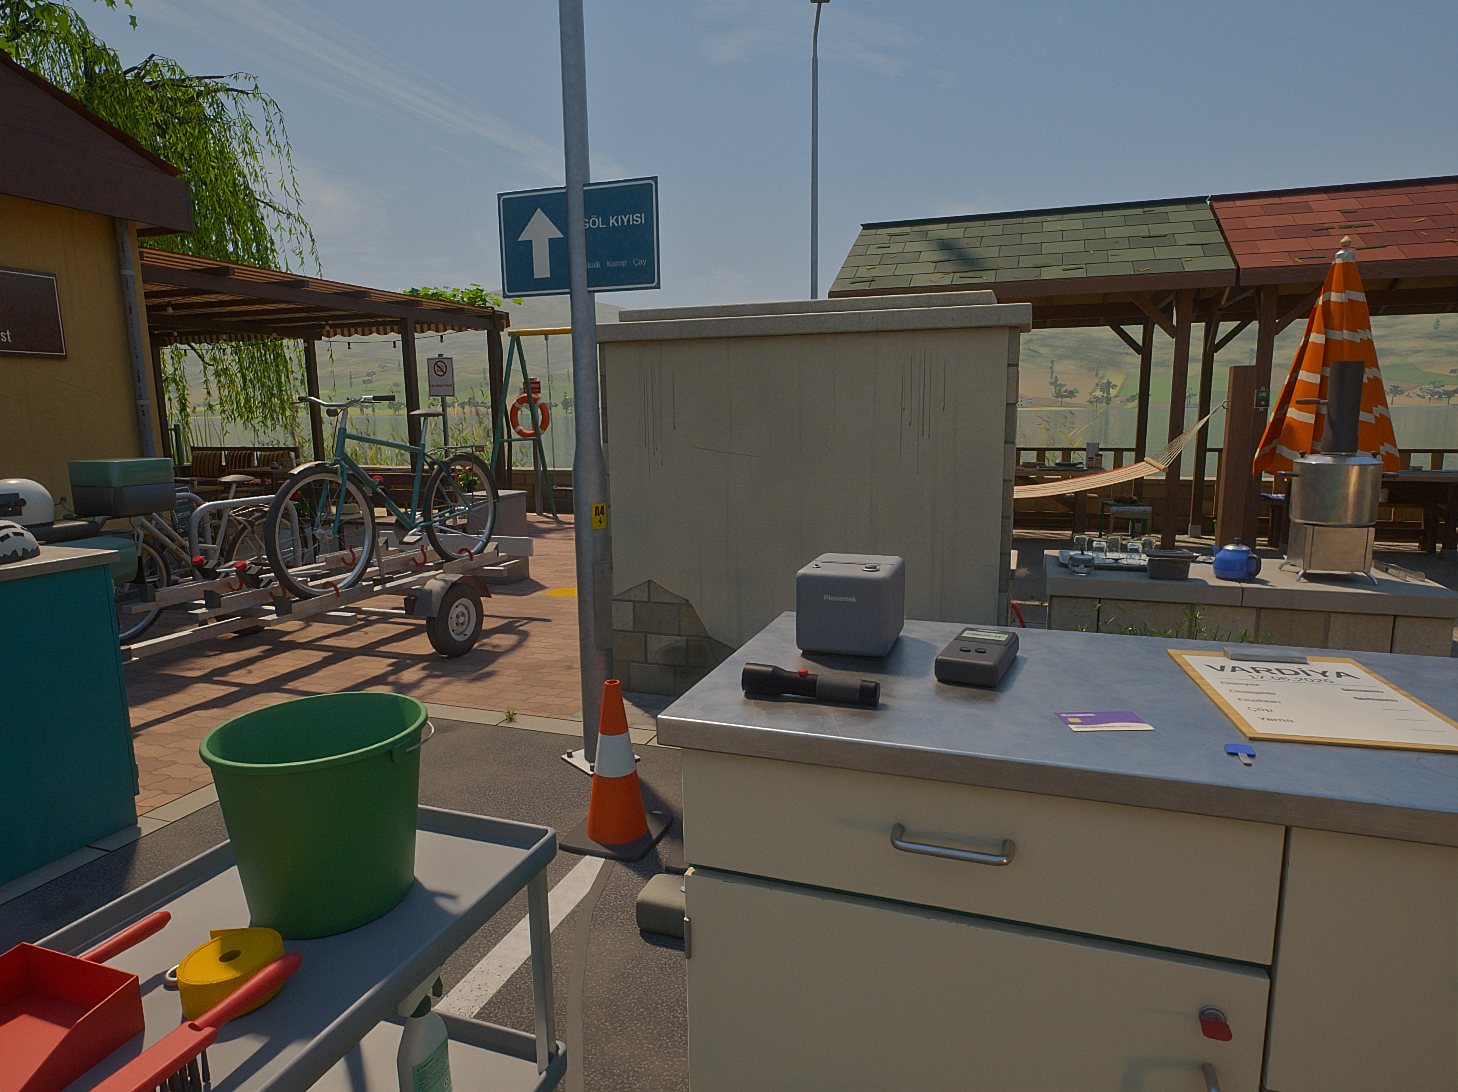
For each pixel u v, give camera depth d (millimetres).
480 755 3269
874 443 3428
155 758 3272
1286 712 914
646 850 2523
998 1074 891
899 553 3465
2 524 2457
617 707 2551
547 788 2977
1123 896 820
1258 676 1037
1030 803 835
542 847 1345
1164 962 817
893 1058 928
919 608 3474
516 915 2227
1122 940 847
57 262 5567
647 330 3633
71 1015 1016
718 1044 1000
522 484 11421
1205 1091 823
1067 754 821
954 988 892
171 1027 997
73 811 2567
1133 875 814
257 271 7306
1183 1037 822
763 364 3527
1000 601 3370
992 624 3388
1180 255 6223
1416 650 2688
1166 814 795
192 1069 896
